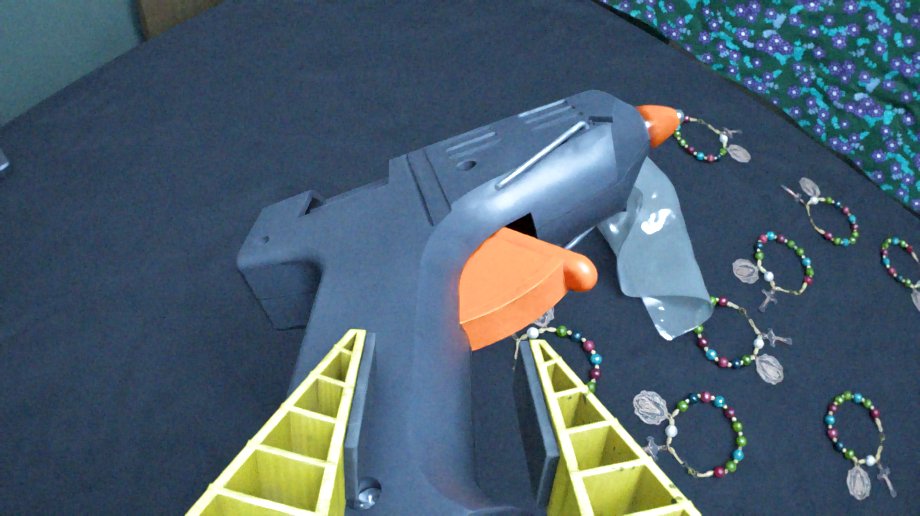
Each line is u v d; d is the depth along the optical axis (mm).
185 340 368
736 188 539
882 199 577
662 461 372
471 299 143
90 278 380
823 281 489
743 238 502
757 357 429
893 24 482
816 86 586
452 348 124
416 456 94
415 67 563
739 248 494
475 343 140
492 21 632
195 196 435
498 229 162
